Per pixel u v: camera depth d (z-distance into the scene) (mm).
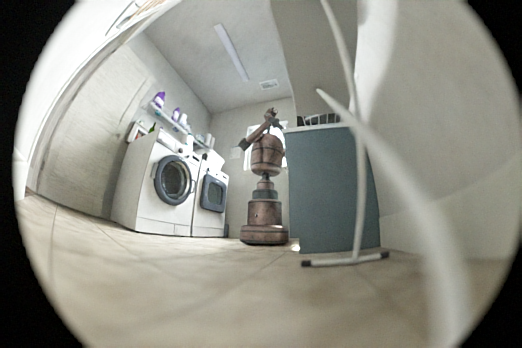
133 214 923
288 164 1089
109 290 104
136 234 805
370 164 928
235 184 2626
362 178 415
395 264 337
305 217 925
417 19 159
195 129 2908
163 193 1178
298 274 428
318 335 116
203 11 1282
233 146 2948
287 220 2180
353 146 1007
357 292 230
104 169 1001
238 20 1521
